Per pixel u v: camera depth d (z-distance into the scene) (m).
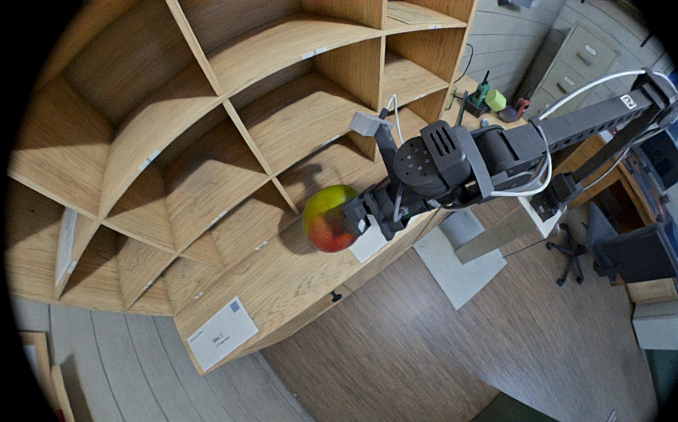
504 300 1.165
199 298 0.462
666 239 0.270
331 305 1.075
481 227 1.329
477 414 0.901
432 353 1.088
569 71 0.727
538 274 1.202
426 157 0.200
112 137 0.195
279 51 0.207
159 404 0.297
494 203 1.401
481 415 0.860
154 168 0.336
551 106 0.169
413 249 1.309
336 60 0.363
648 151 0.541
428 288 1.225
